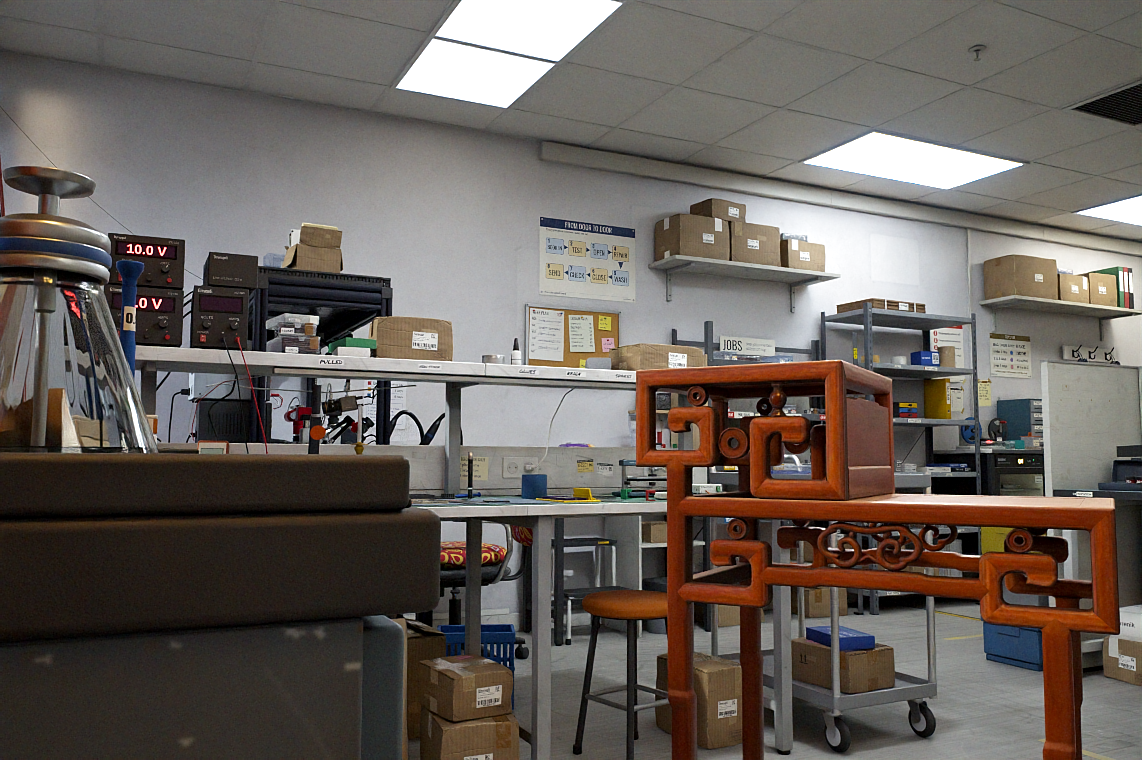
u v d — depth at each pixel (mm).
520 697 3406
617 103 4473
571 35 3739
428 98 4417
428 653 2940
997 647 4009
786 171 5516
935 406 5735
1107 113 4568
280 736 250
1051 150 5121
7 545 222
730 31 3717
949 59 3966
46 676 227
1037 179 5650
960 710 3240
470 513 2341
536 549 2447
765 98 4404
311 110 4464
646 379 1275
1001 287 6295
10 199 3878
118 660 235
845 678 2867
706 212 5190
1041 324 6693
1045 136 4901
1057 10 3528
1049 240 6749
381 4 3504
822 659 2950
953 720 3114
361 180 4549
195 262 4184
